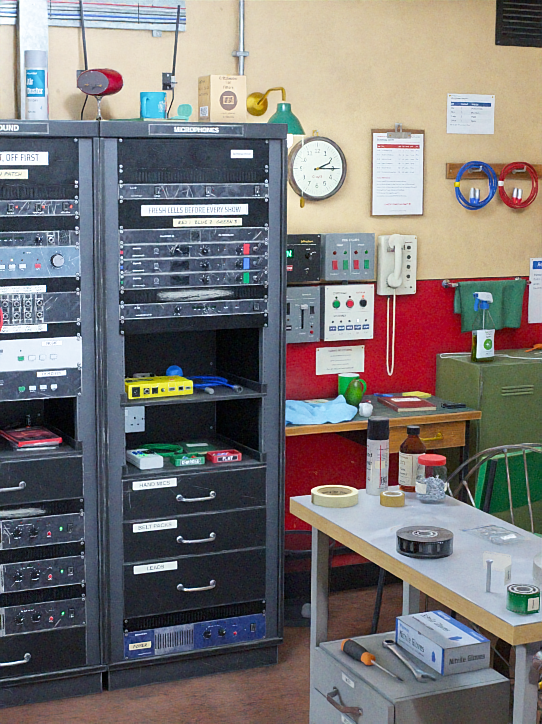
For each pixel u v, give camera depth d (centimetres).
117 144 379.3
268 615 422.9
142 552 401.2
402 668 285.2
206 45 446.9
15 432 399.8
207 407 445.8
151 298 390.3
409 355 497.8
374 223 483.4
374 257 477.6
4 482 380.2
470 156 495.9
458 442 463.0
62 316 380.0
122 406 391.5
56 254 375.8
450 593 235.8
